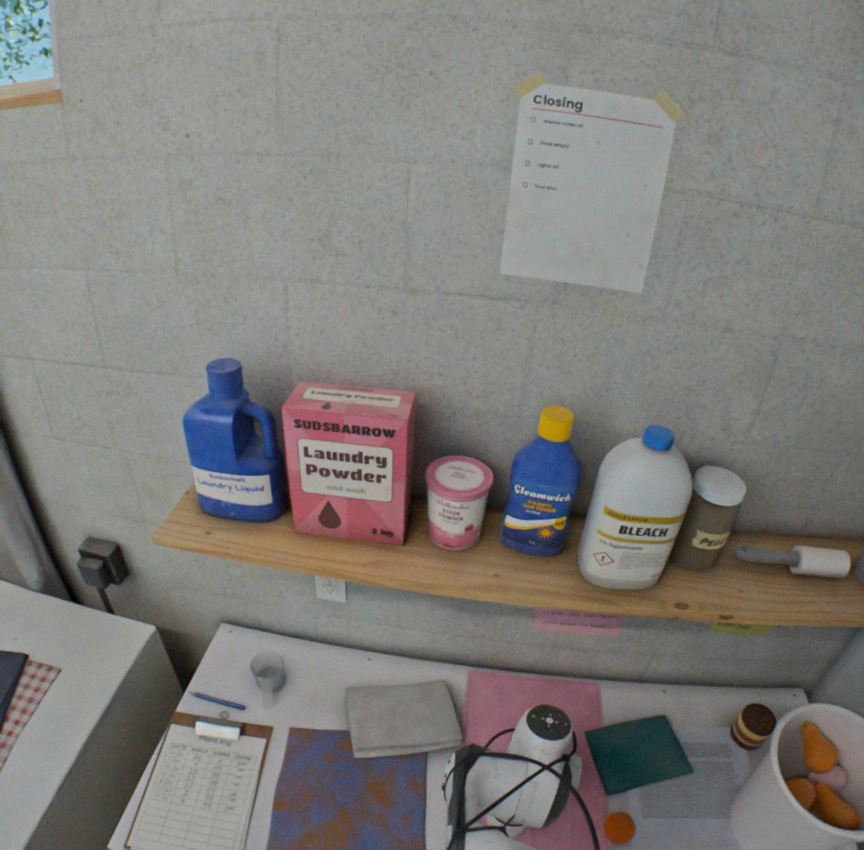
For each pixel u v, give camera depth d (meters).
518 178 0.763
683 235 0.769
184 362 0.985
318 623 1.295
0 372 1.062
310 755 1.055
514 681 1.252
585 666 1.256
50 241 0.897
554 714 0.779
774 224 0.739
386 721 1.106
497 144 0.745
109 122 0.782
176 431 1.066
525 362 0.901
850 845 0.853
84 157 0.815
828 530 0.985
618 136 0.715
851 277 0.754
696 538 0.886
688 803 0.978
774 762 0.809
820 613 0.824
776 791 0.796
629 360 0.876
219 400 0.861
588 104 0.700
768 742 1.091
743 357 0.845
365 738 1.068
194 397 1.020
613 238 0.786
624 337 0.858
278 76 0.729
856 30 0.587
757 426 0.900
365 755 1.045
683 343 0.849
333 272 0.868
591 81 0.686
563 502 0.876
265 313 0.917
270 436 0.909
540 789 0.702
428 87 0.718
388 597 1.214
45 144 0.808
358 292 0.879
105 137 0.795
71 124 0.788
